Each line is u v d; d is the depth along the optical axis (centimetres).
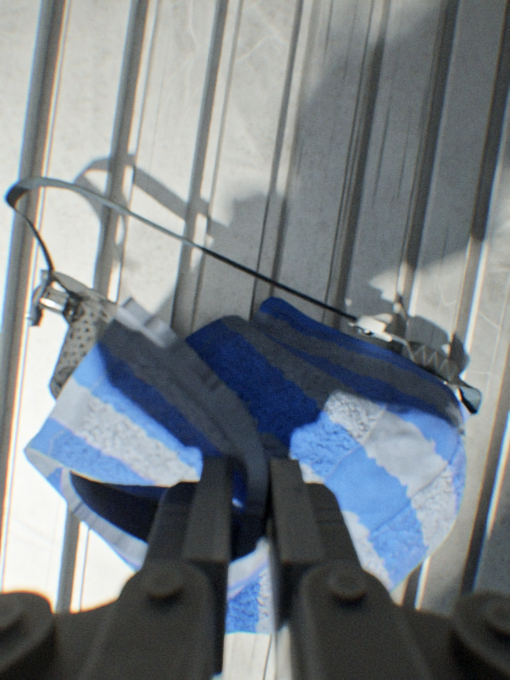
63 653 5.4
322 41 19.1
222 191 18.9
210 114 19.7
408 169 20.4
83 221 18.0
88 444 12.3
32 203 18.7
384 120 19.9
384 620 5.4
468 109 20.6
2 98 17.0
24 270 18.9
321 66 19.2
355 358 18.0
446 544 22.7
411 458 14.6
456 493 15.8
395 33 19.6
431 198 20.8
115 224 19.4
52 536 19.0
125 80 18.2
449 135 20.6
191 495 9.1
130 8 17.5
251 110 18.8
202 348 13.8
